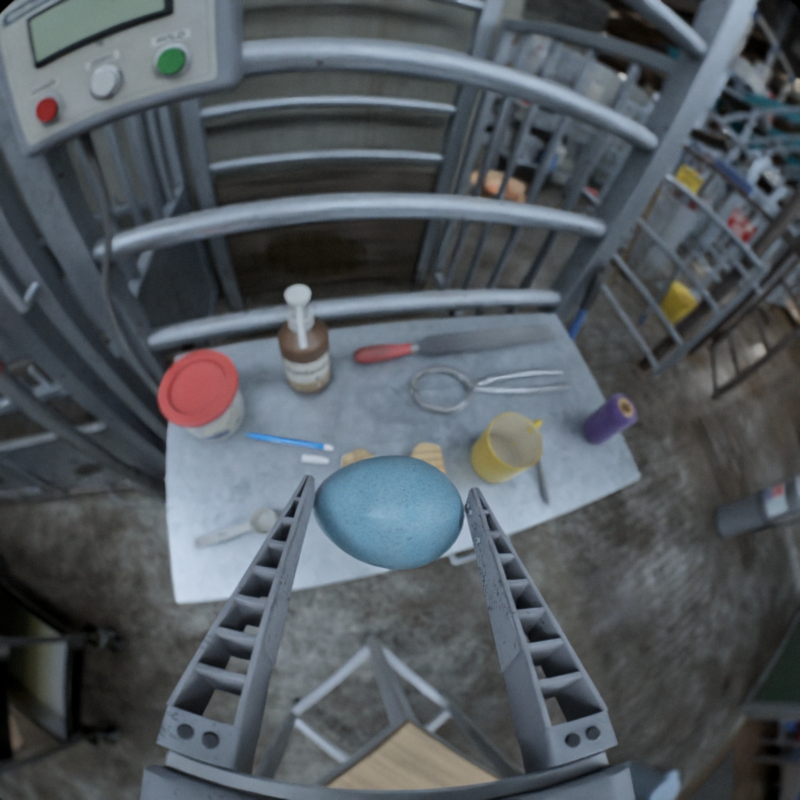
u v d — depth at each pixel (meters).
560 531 1.259
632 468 0.547
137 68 0.110
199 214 0.356
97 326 1.247
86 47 0.068
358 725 0.802
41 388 0.480
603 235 0.553
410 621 1.023
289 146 1.017
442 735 0.810
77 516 0.933
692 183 1.116
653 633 1.049
